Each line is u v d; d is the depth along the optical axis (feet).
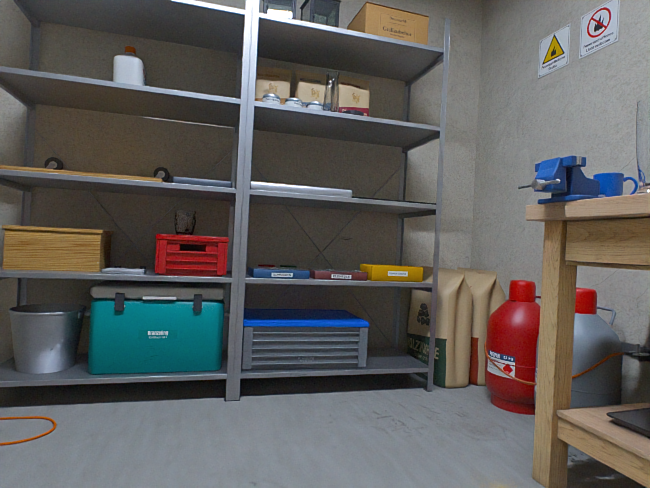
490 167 8.695
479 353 7.666
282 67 8.051
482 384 7.662
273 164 8.025
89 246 6.223
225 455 4.765
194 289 6.415
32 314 5.848
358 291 8.505
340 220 8.389
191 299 6.438
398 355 8.007
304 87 7.424
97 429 5.242
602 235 3.977
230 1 7.783
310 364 6.820
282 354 6.713
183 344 6.359
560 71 7.083
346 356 6.960
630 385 5.689
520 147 7.895
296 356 6.733
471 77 9.142
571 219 4.272
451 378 7.448
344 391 7.054
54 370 6.074
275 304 8.062
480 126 9.079
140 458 4.610
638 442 3.711
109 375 6.055
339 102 7.543
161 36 7.224
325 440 5.253
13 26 6.879
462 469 4.718
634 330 5.673
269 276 6.636
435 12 8.896
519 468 4.803
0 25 6.831
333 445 5.132
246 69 6.386
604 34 6.311
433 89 8.903
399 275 7.286
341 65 8.025
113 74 6.711
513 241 7.951
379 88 8.580
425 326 7.873
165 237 6.158
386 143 8.361
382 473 4.551
